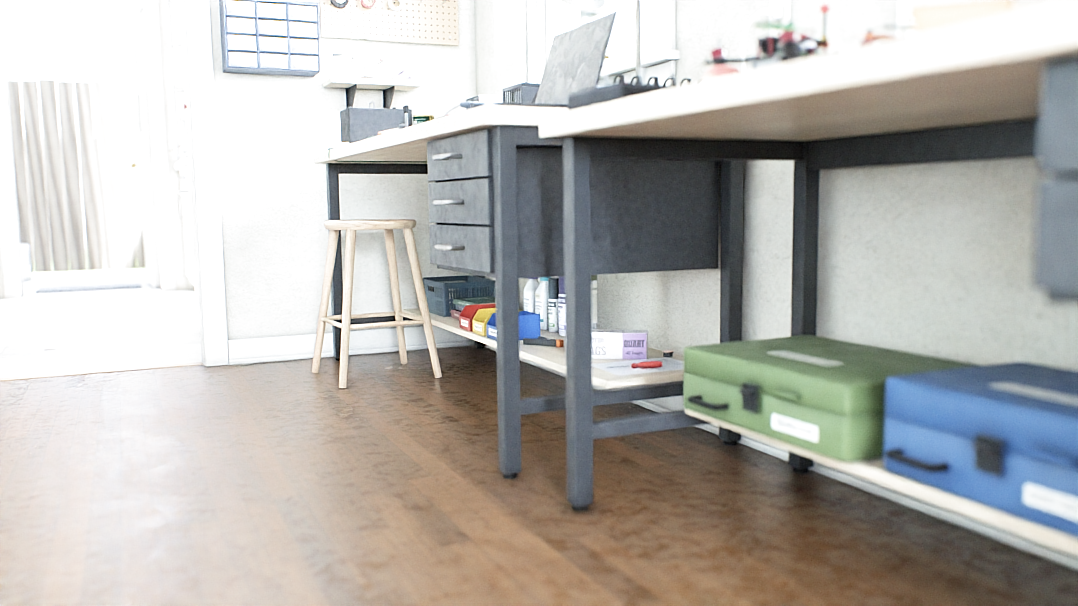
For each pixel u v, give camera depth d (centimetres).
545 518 173.6
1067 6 75.8
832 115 134.3
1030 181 152.2
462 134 206.8
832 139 184.5
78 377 326.3
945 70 88.6
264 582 145.7
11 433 245.5
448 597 139.3
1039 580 142.5
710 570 148.1
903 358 162.9
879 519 170.7
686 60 240.8
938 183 169.3
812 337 189.2
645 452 218.5
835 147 183.9
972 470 122.4
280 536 166.0
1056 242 81.3
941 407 126.7
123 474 206.2
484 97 298.0
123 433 243.9
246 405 276.4
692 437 231.8
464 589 142.1
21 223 809.0
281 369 336.9
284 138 350.4
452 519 173.8
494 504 182.1
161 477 203.5
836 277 194.9
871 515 172.9
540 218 200.3
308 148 354.6
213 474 205.2
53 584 146.1
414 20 365.0
